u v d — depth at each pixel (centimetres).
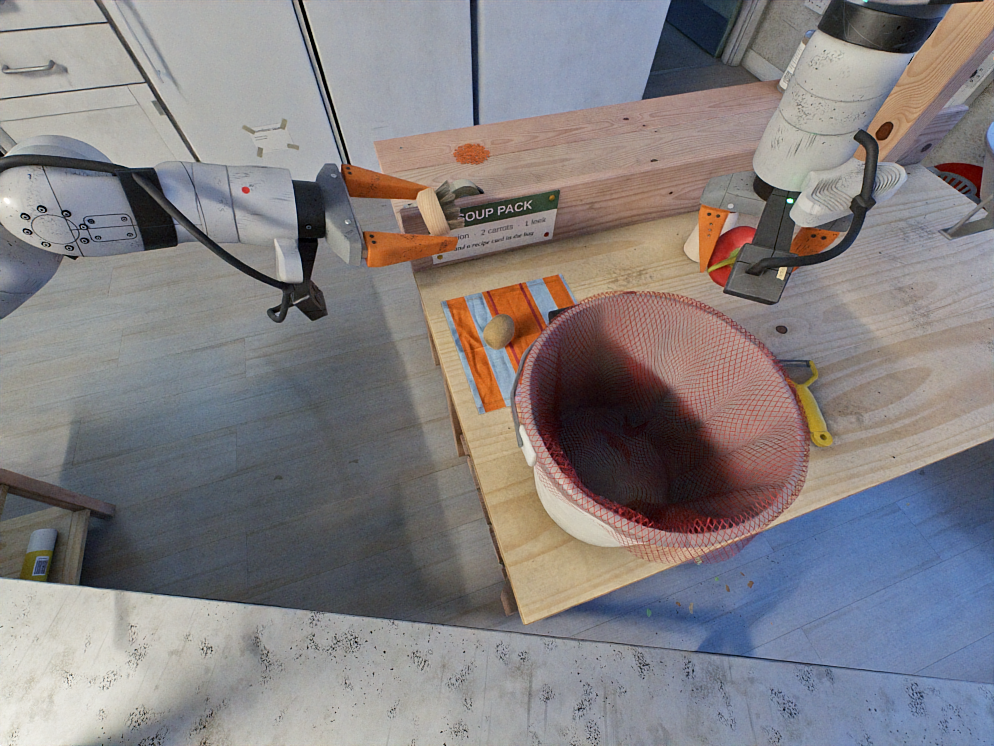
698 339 40.4
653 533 28.1
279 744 38.6
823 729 40.3
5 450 132.7
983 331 65.3
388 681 41.2
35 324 158.2
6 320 158.7
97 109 148.6
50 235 31.9
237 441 136.5
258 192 38.1
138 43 135.1
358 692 40.7
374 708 40.1
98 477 129.2
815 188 35.2
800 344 63.0
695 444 42.2
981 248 75.4
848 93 30.2
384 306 167.5
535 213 66.1
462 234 64.8
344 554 119.9
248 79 155.2
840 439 55.0
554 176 82.8
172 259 177.5
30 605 43.7
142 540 120.3
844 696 41.6
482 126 91.4
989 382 60.4
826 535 126.4
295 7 144.8
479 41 173.2
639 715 40.4
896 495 133.5
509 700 40.7
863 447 54.5
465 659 42.3
